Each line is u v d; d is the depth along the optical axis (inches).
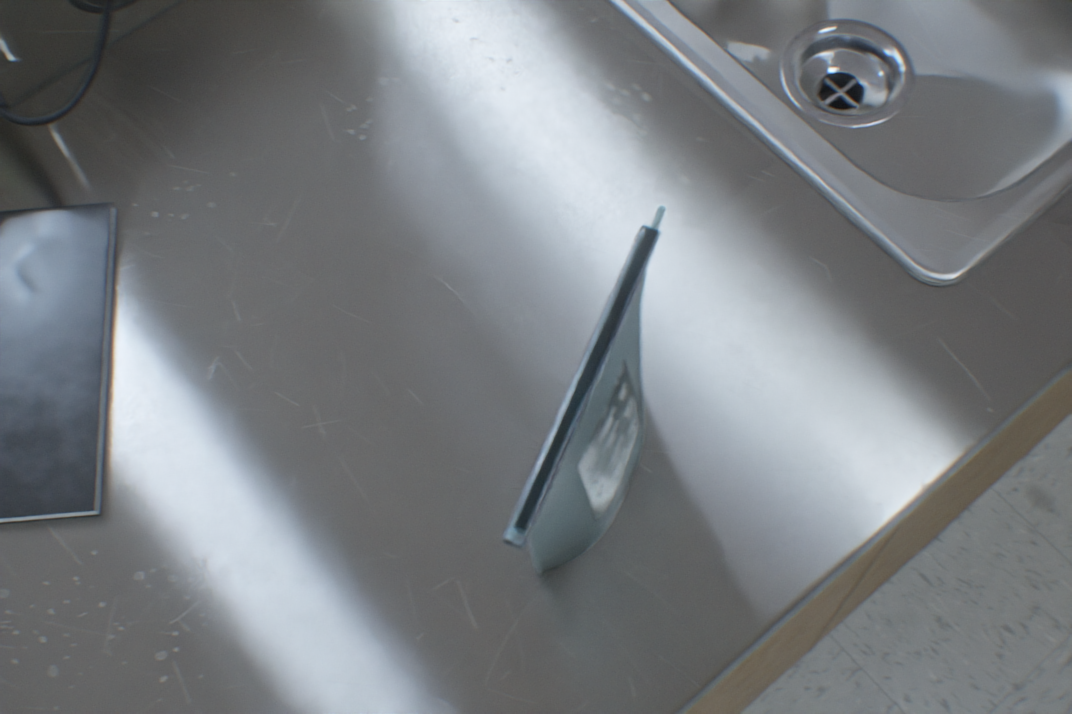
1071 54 48.12
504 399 35.47
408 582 33.44
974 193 46.31
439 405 35.44
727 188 38.04
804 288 36.63
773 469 34.45
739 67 39.72
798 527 33.78
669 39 40.14
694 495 34.21
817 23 49.64
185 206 38.25
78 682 32.60
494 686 32.30
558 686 32.26
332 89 39.84
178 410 35.57
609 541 33.75
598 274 36.98
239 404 35.60
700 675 32.28
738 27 49.63
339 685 32.40
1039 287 36.46
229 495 34.53
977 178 46.58
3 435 34.96
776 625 32.97
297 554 33.82
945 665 67.92
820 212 37.63
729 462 34.56
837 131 47.66
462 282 36.98
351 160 38.76
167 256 37.57
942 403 35.10
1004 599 69.26
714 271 36.92
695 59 39.84
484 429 35.12
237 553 33.87
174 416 35.50
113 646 32.95
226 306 36.85
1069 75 48.07
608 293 36.72
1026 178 37.91
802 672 67.95
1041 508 71.27
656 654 32.52
